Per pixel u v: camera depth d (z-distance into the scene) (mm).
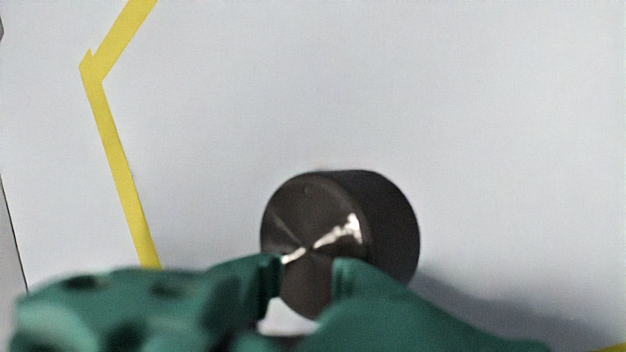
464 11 143
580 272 127
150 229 260
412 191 158
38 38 341
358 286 106
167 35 240
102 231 296
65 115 319
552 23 128
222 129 217
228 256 219
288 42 188
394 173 161
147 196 260
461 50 144
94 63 289
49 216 346
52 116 333
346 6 170
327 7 175
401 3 156
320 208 146
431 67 151
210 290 58
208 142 224
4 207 399
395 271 147
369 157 167
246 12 203
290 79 189
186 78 232
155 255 258
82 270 317
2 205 399
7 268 380
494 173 140
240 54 206
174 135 241
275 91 194
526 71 133
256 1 198
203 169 227
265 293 118
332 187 143
